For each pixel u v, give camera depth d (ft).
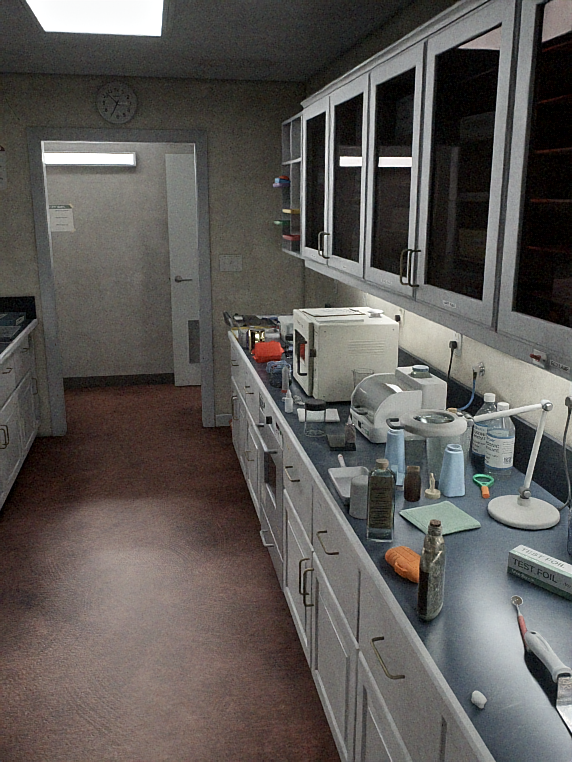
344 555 5.970
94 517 12.242
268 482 10.440
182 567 10.586
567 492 6.129
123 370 20.731
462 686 3.874
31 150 14.819
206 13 9.821
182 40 11.501
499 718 3.635
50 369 16.010
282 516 9.025
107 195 19.452
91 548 11.158
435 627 4.406
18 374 13.633
